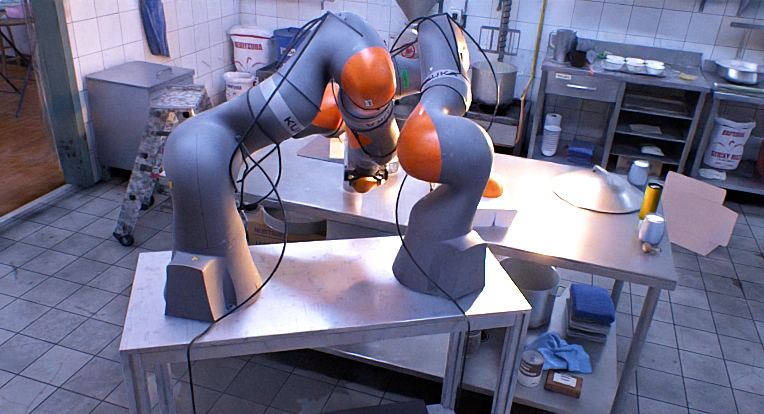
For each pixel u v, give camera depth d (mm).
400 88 1791
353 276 1673
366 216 2072
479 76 4446
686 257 3663
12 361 2510
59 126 3781
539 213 2182
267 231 2774
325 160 2470
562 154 4597
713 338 2972
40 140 4564
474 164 1496
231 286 1488
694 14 4299
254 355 2642
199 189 1323
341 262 1731
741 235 3969
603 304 2568
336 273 1680
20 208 3633
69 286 2988
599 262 1907
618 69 4174
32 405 2312
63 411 2297
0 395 2345
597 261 1912
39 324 2725
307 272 1675
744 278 3493
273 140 1376
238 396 2424
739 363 2818
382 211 2113
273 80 1339
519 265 2766
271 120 1334
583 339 2571
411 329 1533
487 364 2390
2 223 3470
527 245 1971
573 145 4487
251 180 2261
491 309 1581
